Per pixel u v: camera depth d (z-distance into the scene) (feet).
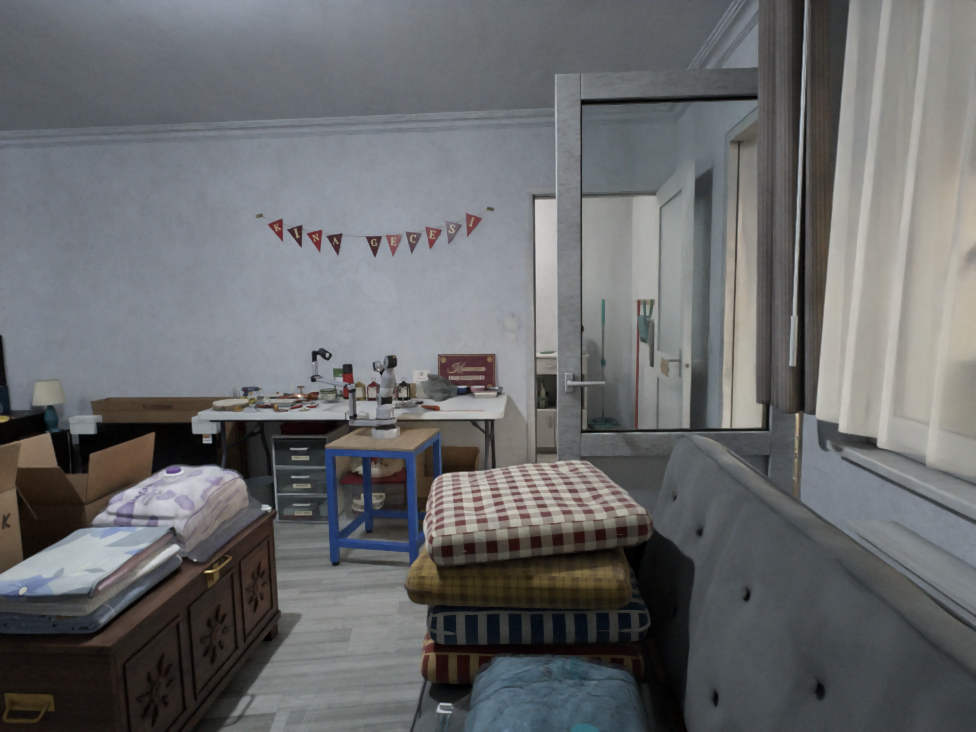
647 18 8.283
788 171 5.282
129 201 13.178
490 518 4.360
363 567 9.710
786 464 6.767
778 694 2.877
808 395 5.430
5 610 4.805
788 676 2.847
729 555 3.791
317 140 12.729
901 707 2.177
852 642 2.488
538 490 4.909
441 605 4.407
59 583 4.743
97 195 13.215
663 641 4.581
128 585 5.161
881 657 2.308
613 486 4.931
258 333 13.301
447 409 10.890
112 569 4.960
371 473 12.006
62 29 8.302
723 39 8.783
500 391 12.535
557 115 6.435
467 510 4.630
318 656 7.245
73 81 10.172
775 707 2.870
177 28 8.333
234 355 13.399
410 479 9.310
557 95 6.412
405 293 12.960
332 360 13.247
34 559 5.242
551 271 17.742
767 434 6.737
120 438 12.573
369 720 6.105
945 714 1.969
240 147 12.866
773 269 5.767
